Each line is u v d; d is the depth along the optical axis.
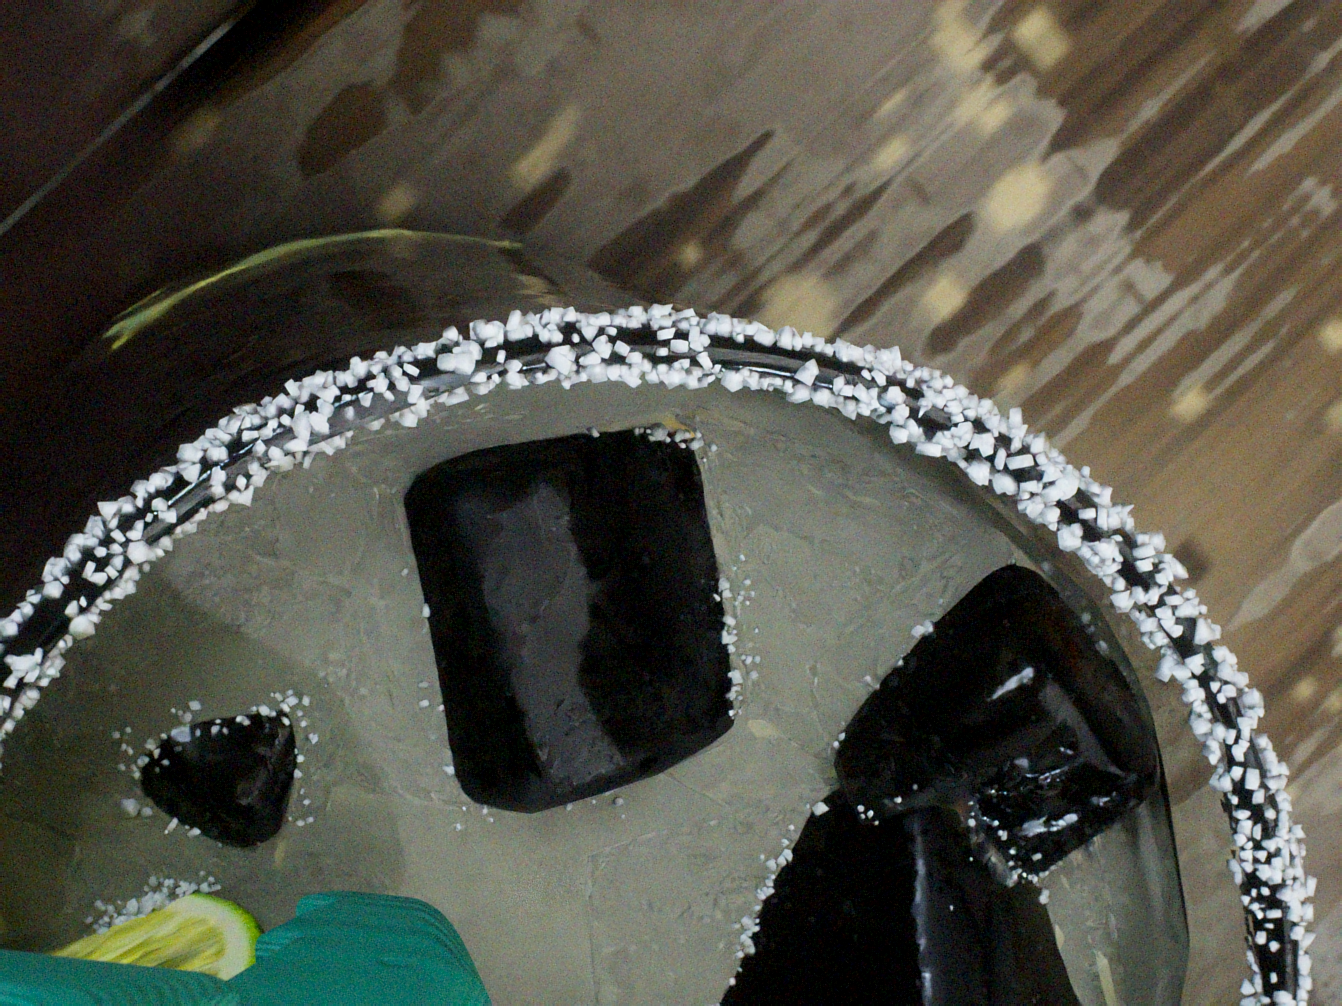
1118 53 0.274
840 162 0.270
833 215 0.271
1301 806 0.292
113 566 0.162
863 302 0.273
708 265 0.270
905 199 0.272
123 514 0.163
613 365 0.167
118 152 0.256
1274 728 0.290
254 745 0.178
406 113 0.261
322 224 0.262
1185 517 0.284
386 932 0.157
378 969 0.150
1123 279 0.278
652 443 0.180
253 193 0.260
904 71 0.270
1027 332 0.277
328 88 0.260
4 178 0.255
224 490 0.163
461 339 0.165
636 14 0.264
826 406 0.171
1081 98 0.274
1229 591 0.286
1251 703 0.179
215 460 0.162
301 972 0.149
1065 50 0.273
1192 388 0.282
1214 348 0.281
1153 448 0.282
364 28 0.259
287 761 0.179
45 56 0.253
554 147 0.265
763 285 0.271
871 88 0.270
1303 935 0.182
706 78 0.267
